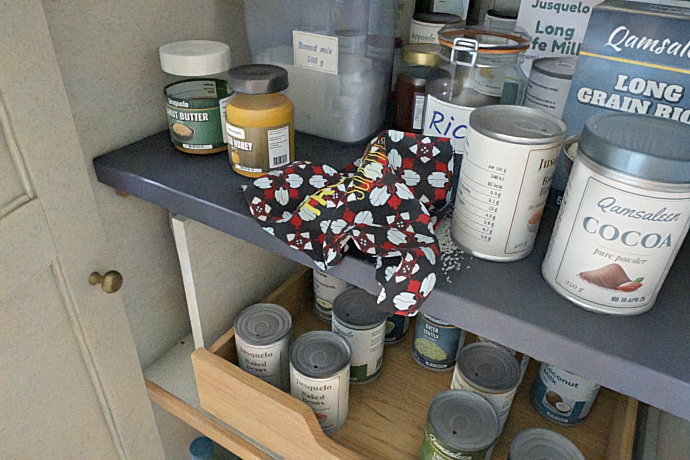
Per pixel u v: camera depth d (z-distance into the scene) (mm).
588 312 374
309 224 446
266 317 650
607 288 361
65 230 474
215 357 618
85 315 521
